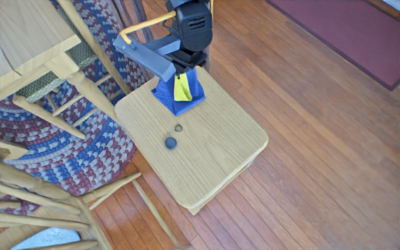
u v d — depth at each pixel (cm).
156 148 55.7
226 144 55.6
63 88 136.4
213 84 62.4
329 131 121.8
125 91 118.8
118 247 103.2
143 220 107.3
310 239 102.4
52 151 121.2
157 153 55.2
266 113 127.0
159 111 59.6
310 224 104.7
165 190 112.3
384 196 108.4
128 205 110.1
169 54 47.1
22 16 58.6
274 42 146.2
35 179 46.1
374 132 120.9
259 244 102.1
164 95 60.7
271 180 112.8
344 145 118.6
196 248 102.2
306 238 102.5
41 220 36.7
